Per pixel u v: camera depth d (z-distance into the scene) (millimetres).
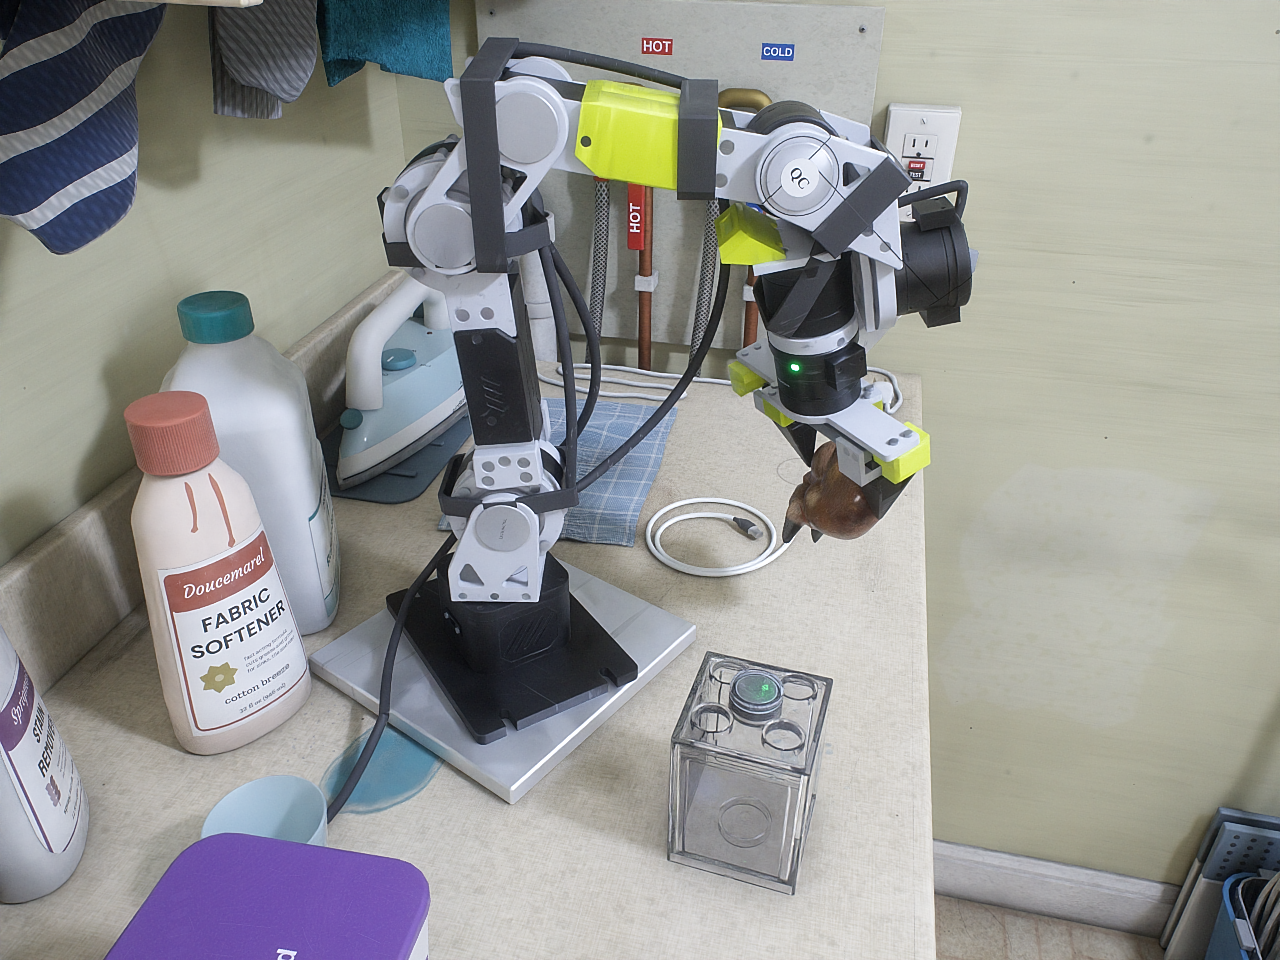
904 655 784
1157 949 1591
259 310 968
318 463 786
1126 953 1584
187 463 595
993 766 1518
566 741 682
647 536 909
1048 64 1028
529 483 652
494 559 682
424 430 1038
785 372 641
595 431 1070
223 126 883
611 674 728
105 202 562
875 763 689
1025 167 1082
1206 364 1147
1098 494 1256
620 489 985
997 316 1169
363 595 839
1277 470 1192
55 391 733
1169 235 1086
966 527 1320
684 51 1082
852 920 587
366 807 652
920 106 1057
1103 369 1174
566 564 853
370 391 968
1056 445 1235
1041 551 1314
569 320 1274
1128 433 1207
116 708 725
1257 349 1127
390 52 876
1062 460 1243
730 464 1032
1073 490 1260
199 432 594
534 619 720
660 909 591
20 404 704
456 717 699
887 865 619
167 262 833
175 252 841
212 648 649
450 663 733
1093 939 1603
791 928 582
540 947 570
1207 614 1309
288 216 997
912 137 1055
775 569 878
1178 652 1347
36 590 715
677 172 550
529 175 547
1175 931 1536
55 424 737
